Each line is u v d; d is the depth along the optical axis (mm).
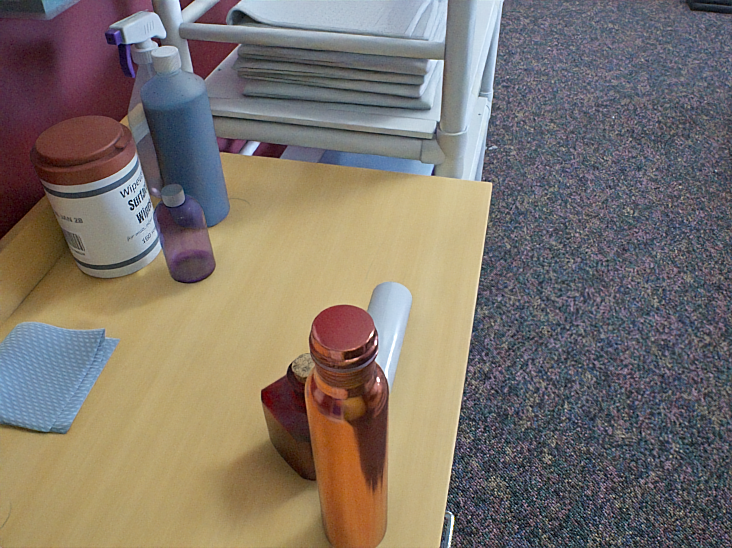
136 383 709
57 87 853
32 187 835
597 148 2761
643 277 2145
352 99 1076
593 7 4038
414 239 890
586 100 3092
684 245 2266
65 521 588
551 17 3911
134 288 825
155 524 586
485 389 1810
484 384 1824
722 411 1736
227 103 1101
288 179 1006
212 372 720
